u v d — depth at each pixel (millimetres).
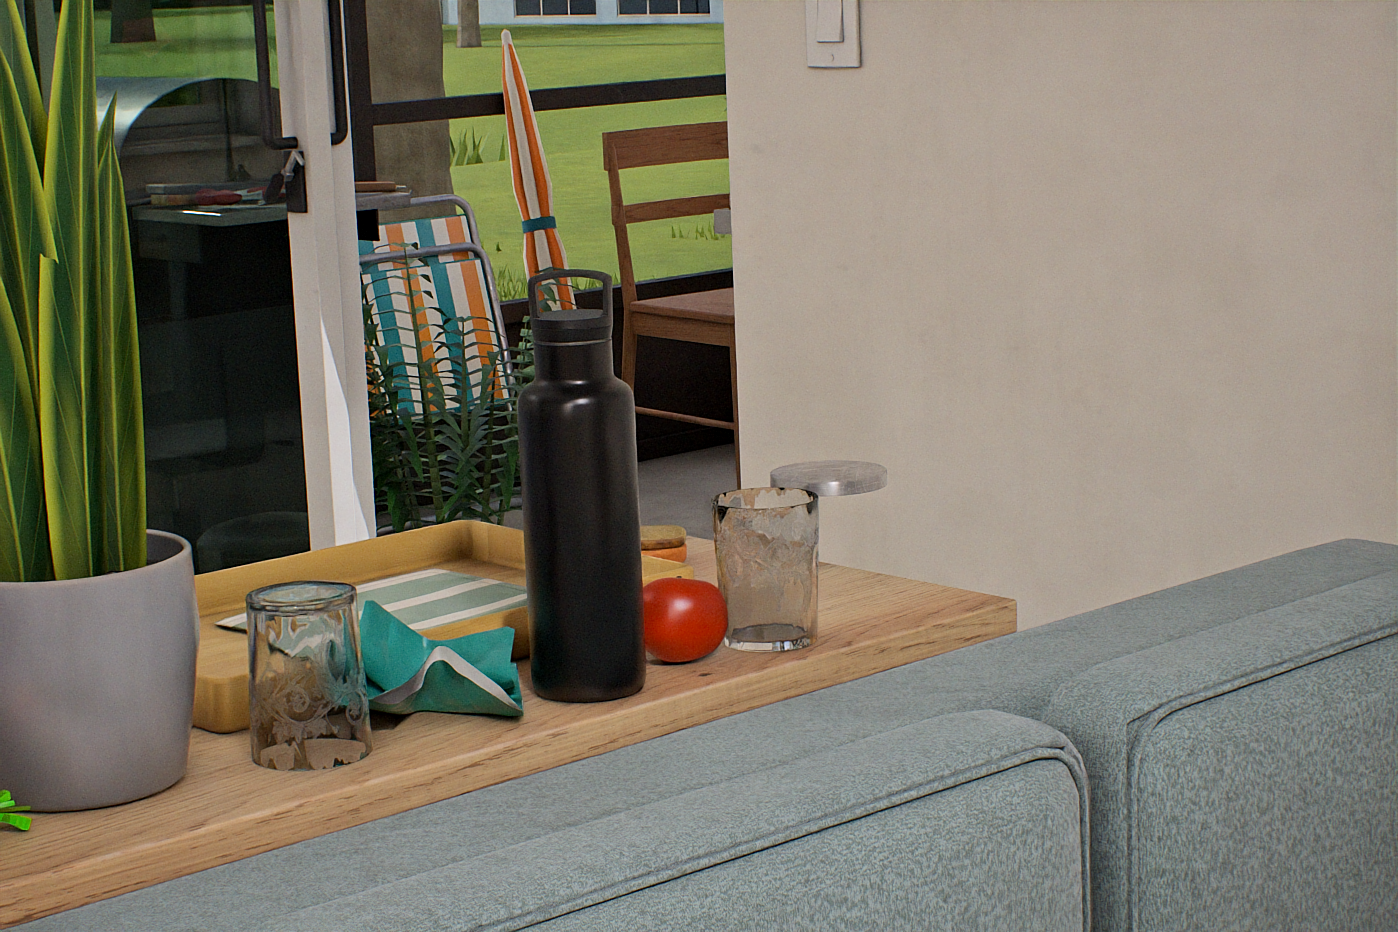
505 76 6413
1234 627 1684
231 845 1499
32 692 1494
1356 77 2234
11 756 1512
